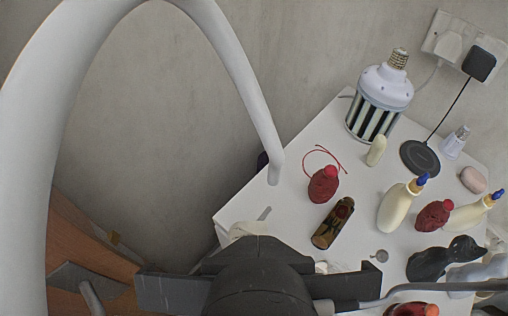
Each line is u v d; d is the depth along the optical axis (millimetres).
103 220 424
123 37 281
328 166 273
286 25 556
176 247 767
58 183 301
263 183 346
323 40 518
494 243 425
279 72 672
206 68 451
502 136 341
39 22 179
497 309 536
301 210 320
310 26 516
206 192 734
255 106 52
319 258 275
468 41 285
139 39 303
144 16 288
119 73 308
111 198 417
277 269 106
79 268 192
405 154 385
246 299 76
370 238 293
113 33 266
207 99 506
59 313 204
